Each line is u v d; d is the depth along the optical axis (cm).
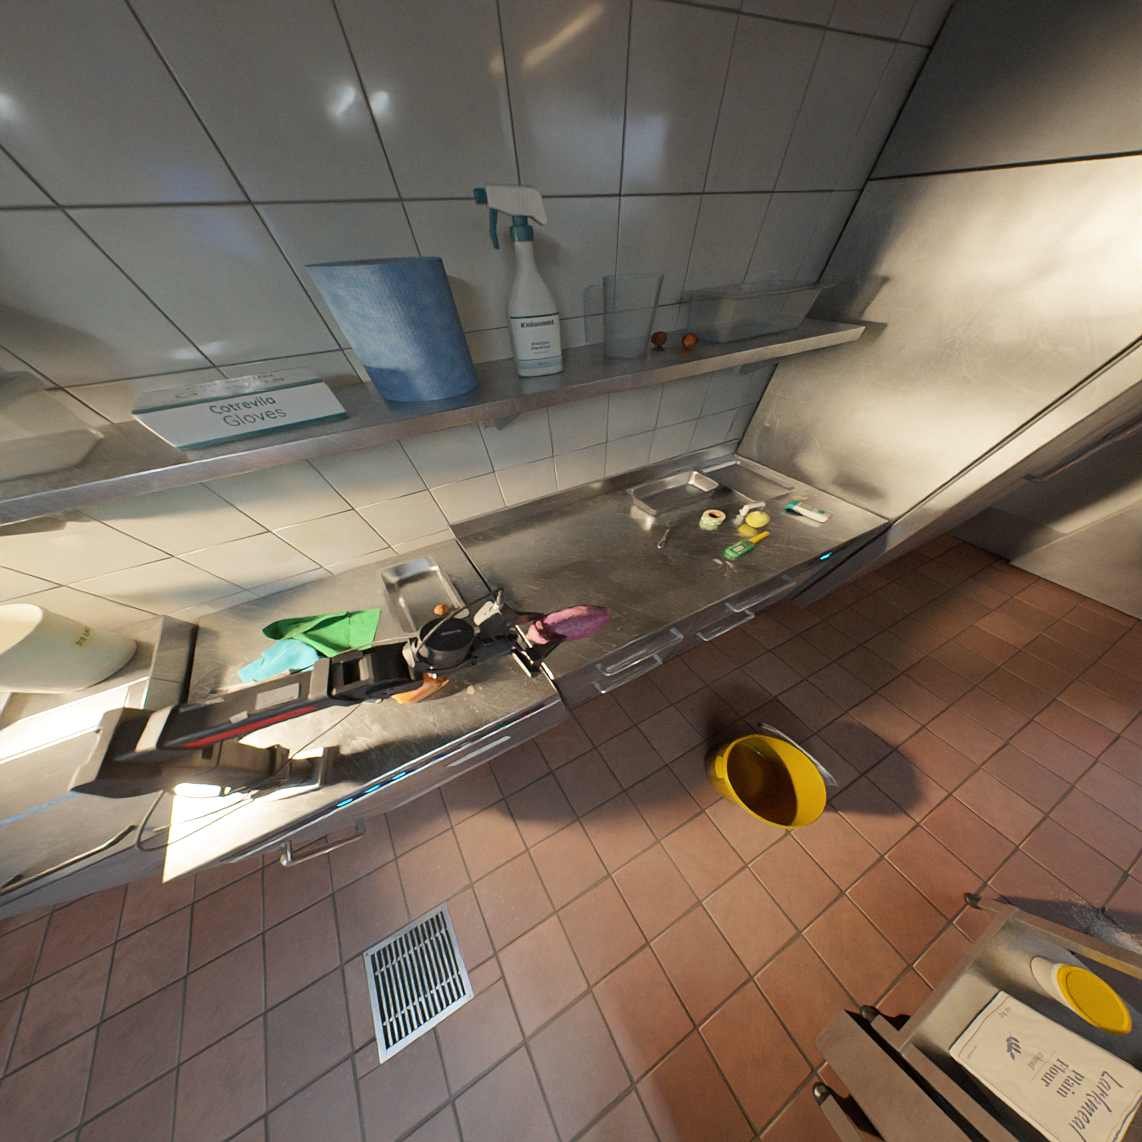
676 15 48.0
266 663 81.4
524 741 127.4
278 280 51.3
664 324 85.9
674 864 111.6
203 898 109.8
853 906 103.3
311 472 76.3
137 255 44.2
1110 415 86.7
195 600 89.4
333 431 50.0
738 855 112.6
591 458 113.5
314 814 63.9
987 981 83.6
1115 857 108.9
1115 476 155.7
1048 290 66.6
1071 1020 79.2
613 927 101.9
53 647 64.1
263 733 70.6
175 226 43.7
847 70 61.5
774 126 63.3
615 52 48.3
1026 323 70.7
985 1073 70.7
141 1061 88.1
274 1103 83.1
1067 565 178.1
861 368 96.9
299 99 40.6
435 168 49.4
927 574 195.8
